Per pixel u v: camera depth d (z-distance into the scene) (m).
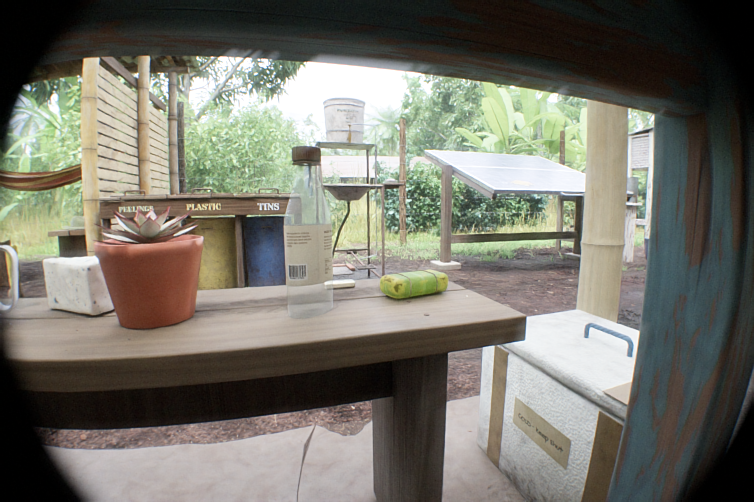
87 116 1.746
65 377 0.271
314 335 0.351
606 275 0.865
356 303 0.465
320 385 0.467
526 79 0.138
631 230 3.302
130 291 0.341
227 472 0.693
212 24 0.093
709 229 0.169
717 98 0.156
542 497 0.573
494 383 0.724
